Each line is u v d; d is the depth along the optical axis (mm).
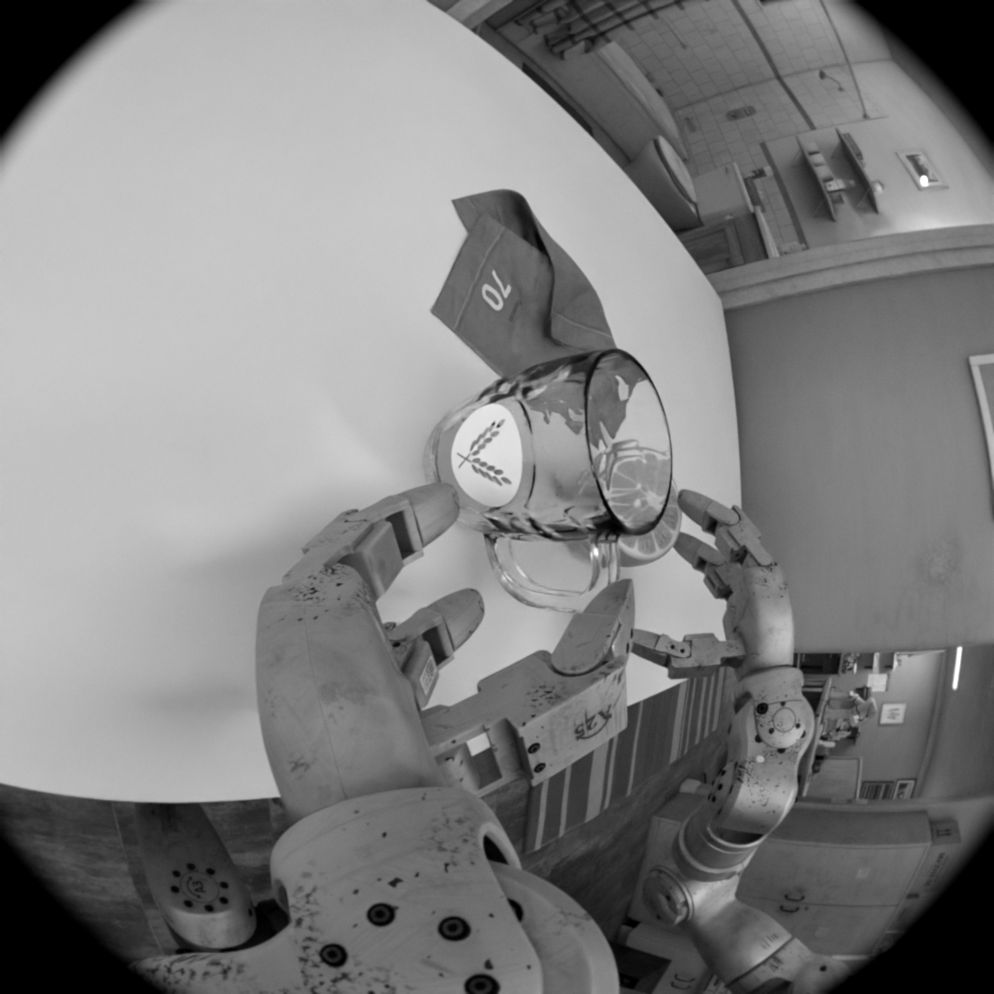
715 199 2325
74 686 133
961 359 616
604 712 115
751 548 313
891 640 671
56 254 131
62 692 128
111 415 162
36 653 122
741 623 298
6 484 120
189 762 168
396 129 295
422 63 319
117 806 568
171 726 166
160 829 258
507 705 109
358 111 268
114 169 146
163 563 178
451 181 336
